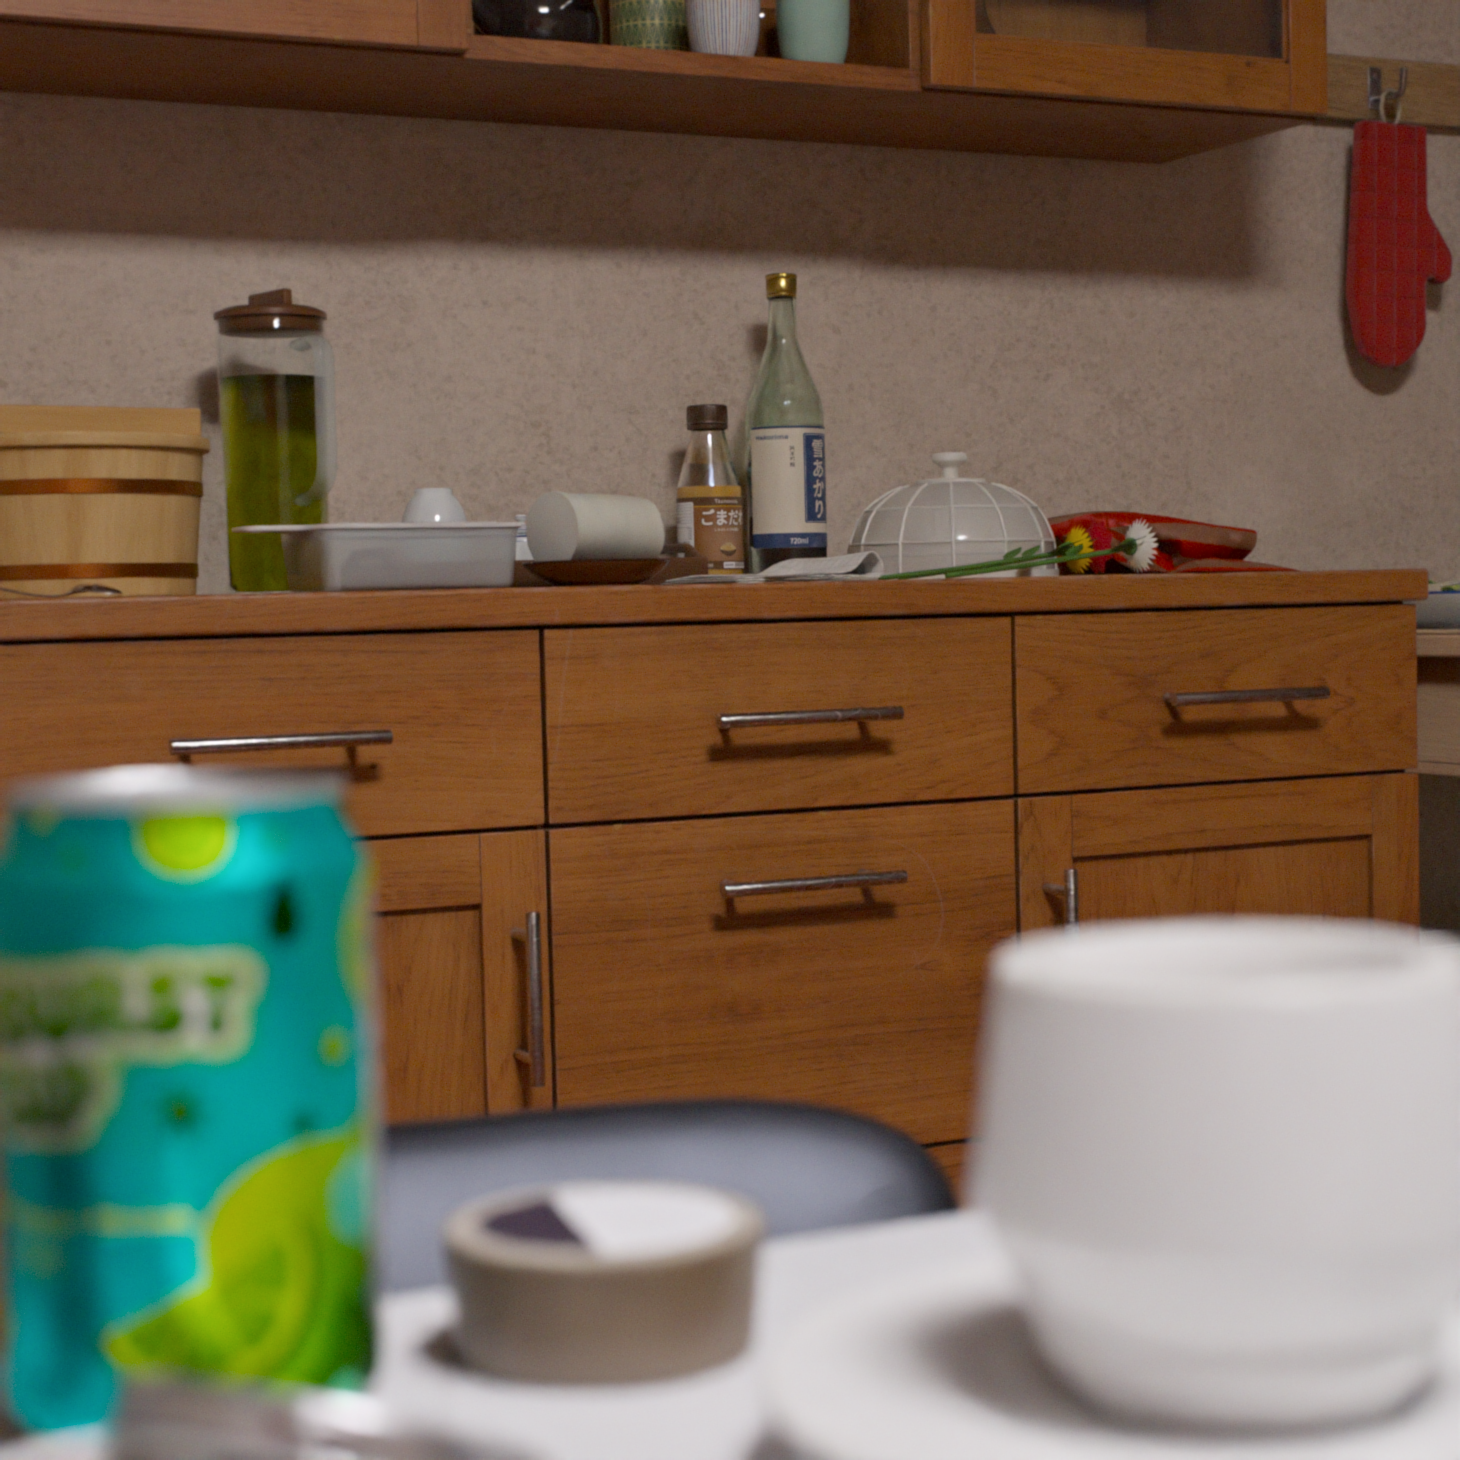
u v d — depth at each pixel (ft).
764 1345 1.656
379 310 7.898
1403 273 9.391
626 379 8.266
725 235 8.401
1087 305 9.024
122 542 6.715
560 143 8.138
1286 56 8.222
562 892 6.799
